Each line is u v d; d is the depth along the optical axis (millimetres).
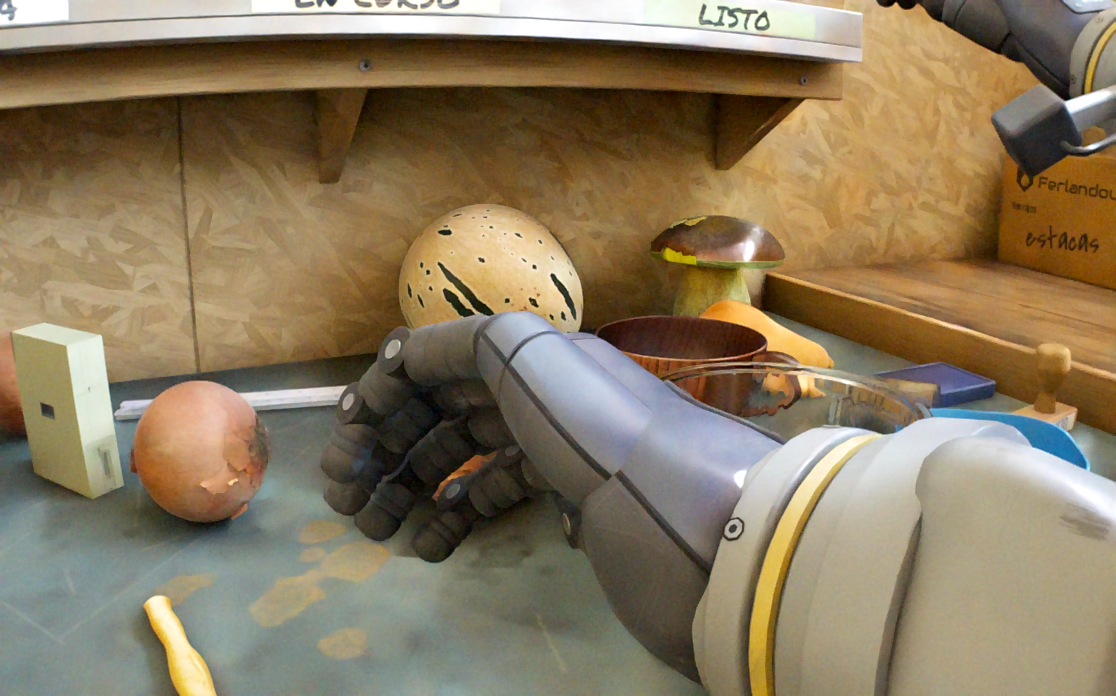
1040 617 92
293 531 431
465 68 587
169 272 666
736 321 634
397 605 368
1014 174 995
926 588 104
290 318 721
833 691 108
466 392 237
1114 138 278
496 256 623
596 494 156
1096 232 890
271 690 303
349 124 627
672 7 598
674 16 600
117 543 405
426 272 630
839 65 729
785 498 131
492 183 772
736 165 882
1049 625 90
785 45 648
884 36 931
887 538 110
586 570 402
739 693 127
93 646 318
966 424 124
